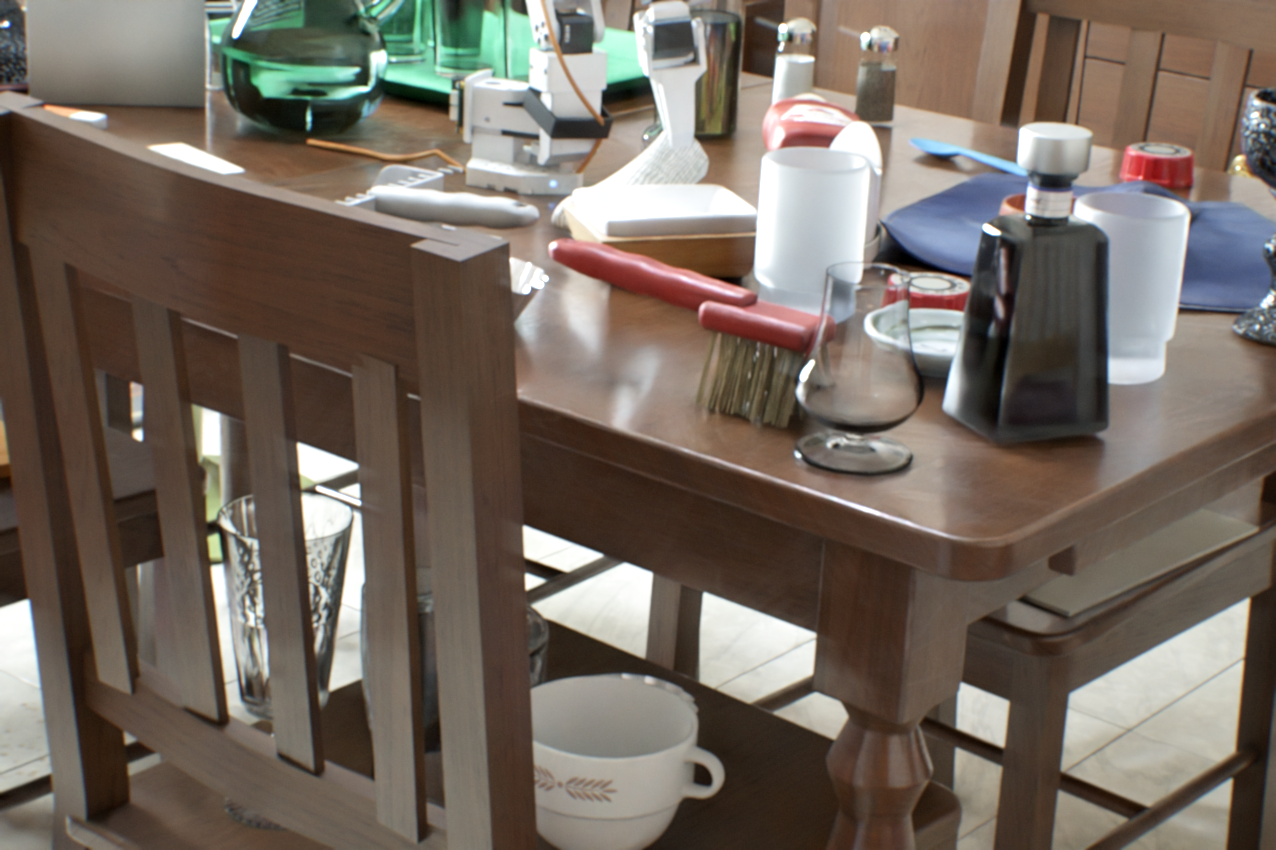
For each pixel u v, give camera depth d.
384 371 1.240
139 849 1.559
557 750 1.530
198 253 1.300
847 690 1.421
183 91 2.148
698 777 1.684
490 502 1.237
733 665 2.938
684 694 1.730
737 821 1.629
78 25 2.114
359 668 2.875
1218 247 1.882
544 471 1.566
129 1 2.115
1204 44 3.467
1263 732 2.330
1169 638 2.130
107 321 1.814
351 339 1.249
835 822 1.473
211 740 1.457
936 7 3.730
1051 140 1.396
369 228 1.224
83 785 1.580
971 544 1.296
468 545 1.241
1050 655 1.949
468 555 1.243
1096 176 2.098
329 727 1.726
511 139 1.958
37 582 1.537
